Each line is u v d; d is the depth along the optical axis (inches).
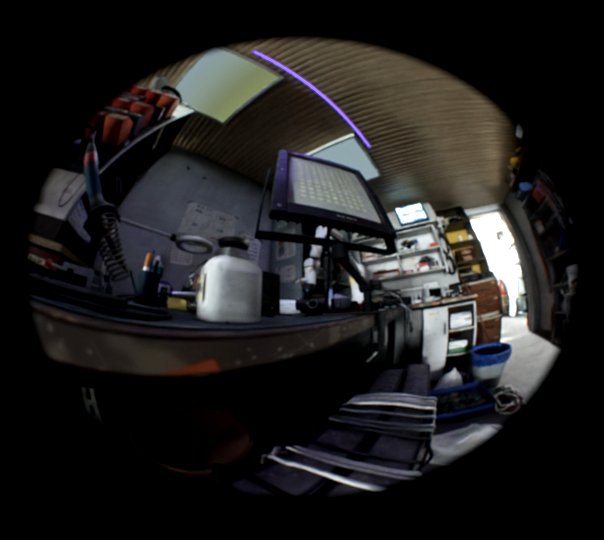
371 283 12.63
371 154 41.34
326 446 2.22
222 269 5.07
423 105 13.57
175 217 32.08
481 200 46.90
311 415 21.30
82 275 3.86
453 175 39.32
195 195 36.94
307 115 26.96
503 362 10.33
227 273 5.14
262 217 56.71
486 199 44.23
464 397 10.73
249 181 54.74
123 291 19.82
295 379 48.81
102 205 2.13
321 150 40.05
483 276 41.05
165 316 3.21
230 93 14.55
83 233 9.88
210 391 26.20
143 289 9.19
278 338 3.99
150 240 26.56
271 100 20.39
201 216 38.17
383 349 62.10
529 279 25.82
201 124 24.30
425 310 40.51
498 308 32.10
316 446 2.36
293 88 16.28
